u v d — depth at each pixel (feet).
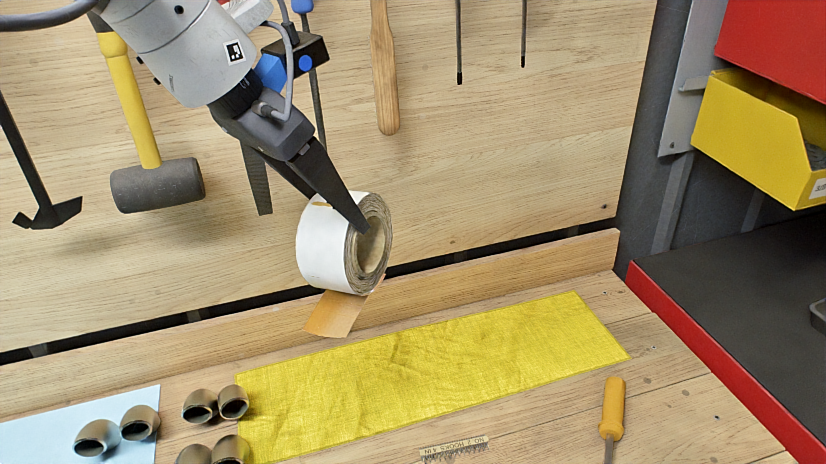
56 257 2.540
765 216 4.089
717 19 2.975
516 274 3.476
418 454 2.660
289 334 3.195
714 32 3.014
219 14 1.370
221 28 1.364
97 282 2.665
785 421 2.800
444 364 3.101
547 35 2.670
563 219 3.337
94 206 2.467
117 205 2.251
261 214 2.516
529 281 3.544
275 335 3.169
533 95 2.823
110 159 2.380
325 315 2.059
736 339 3.172
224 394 2.720
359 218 1.821
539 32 2.649
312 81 2.289
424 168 2.863
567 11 2.634
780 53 2.655
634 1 2.709
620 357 3.093
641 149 3.395
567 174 3.161
